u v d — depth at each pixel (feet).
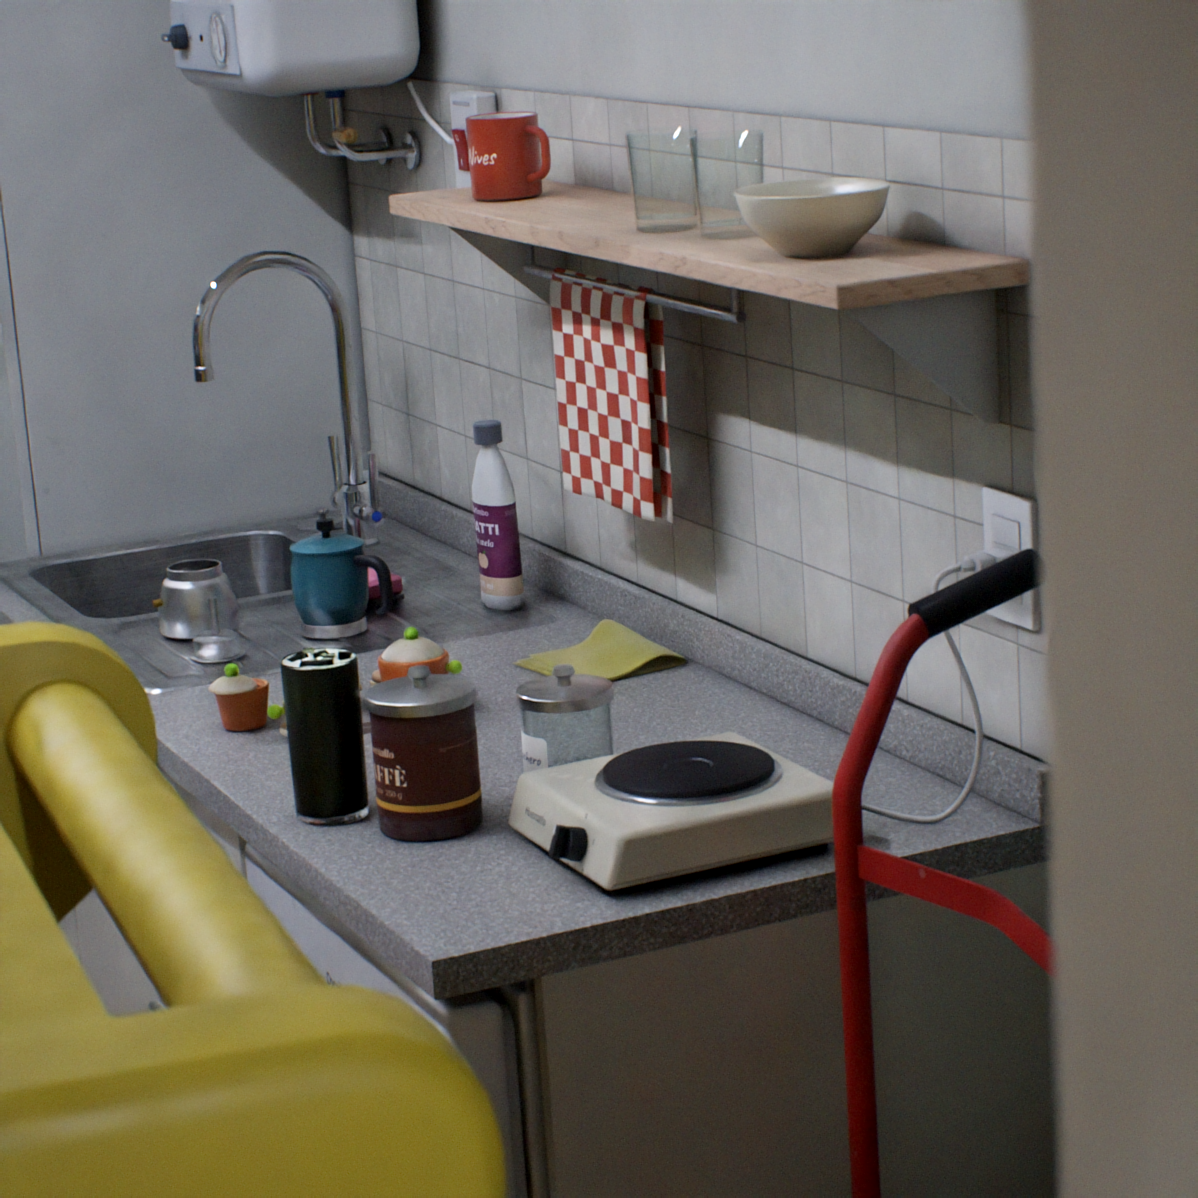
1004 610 8.667
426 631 11.306
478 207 10.483
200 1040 3.948
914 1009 8.533
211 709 10.401
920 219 8.802
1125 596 2.079
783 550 9.958
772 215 8.512
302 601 11.277
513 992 8.115
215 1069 3.897
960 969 8.574
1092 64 2.013
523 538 11.980
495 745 9.744
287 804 9.268
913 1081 8.580
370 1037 3.976
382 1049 3.968
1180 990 2.094
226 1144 3.890
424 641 10.043
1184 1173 2.127
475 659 10.825
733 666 10.302
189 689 10.680
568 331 10.621
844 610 9.630
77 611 11.931
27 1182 3.807
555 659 10.665
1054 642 2.173
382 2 11.888
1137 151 1.981
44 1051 3.937
